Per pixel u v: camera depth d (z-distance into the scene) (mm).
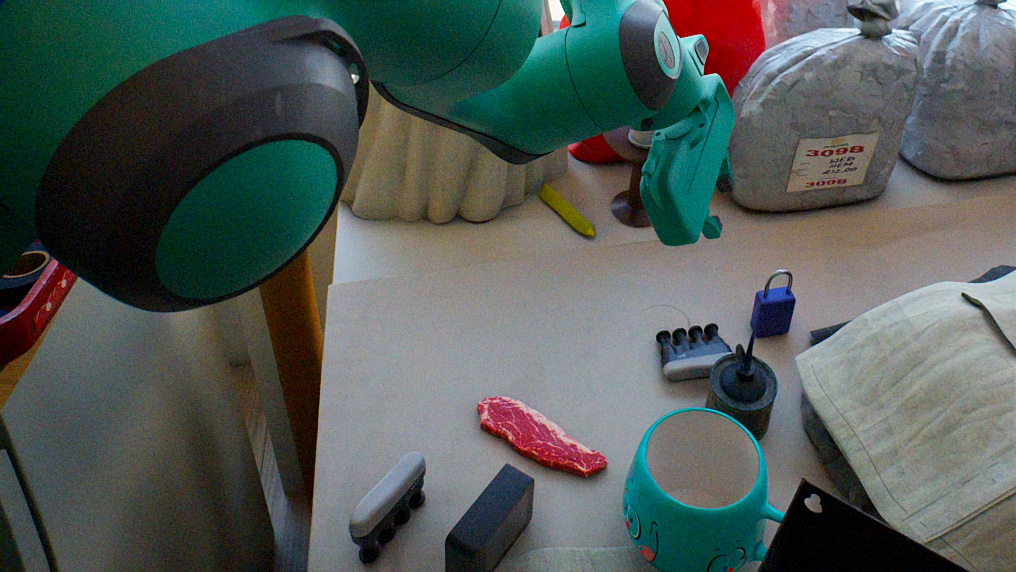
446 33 387
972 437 672
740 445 705
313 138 283
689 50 777
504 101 640
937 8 1228
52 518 695
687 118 815
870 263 1046
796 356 843
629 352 886
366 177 1057
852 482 756
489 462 759
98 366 766
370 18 349
